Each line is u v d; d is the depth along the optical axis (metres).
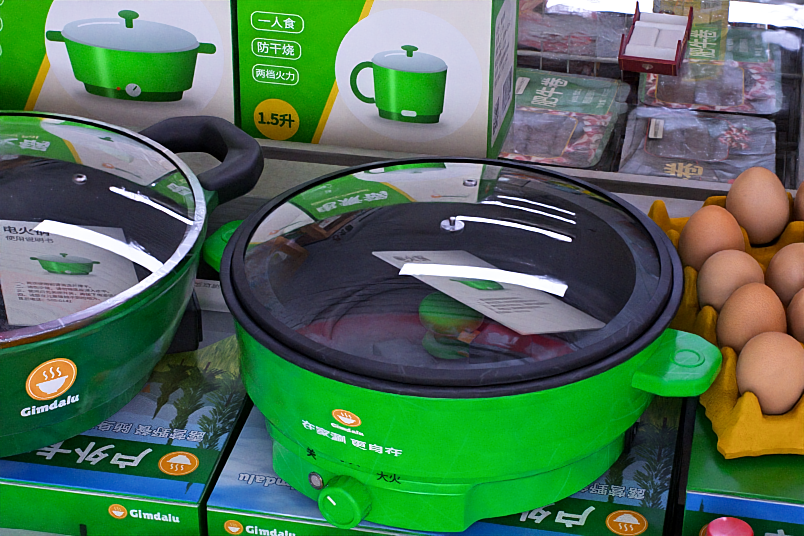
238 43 1.521
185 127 1.399
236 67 1.541
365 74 1.509
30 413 1.203
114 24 1.532
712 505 1.168
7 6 1.541
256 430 1.292
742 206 1.332
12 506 1.256
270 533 1.225
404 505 1.183
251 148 1.366
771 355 1.172
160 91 1.553
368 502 1.181
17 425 1.207
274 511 1.217
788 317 1.230
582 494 1.234
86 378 1.206
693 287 1.282
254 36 1.514
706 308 1.250
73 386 1.203
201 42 1.526
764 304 1.209
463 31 1.474
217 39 1.522
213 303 1.429
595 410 1.172
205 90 1.546
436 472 1.163
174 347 1.343
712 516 1.172
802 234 1.329
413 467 1.163
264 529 1.224
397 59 1.497
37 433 1.236
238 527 1.228
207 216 1.301
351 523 1.180
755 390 1.179
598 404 1.171
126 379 1.244
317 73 1.518
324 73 1.516
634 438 1.270
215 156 1.396
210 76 1.539
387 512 1.189
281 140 1.553
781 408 1.185
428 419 1.141
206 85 1.543
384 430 1.153
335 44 1.502
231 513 1.223
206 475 1.249
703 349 1.206
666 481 1.246
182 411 1.310
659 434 1.290
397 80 1.506
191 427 1.294
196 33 1.523
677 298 1.214
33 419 1.209
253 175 1.350
